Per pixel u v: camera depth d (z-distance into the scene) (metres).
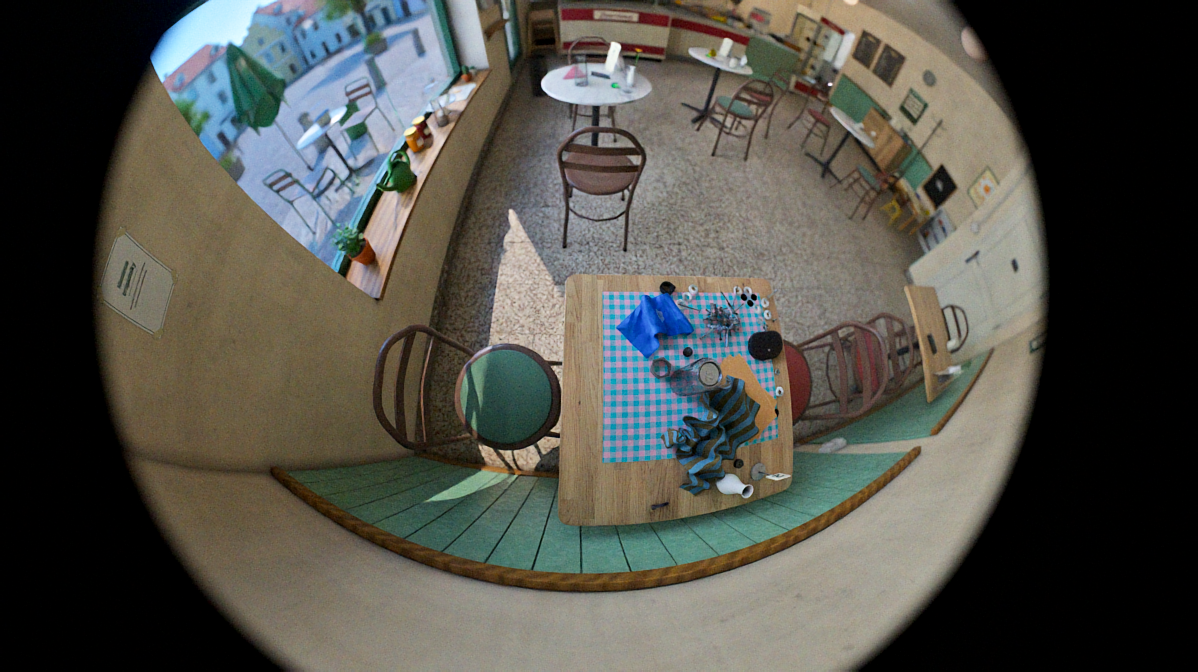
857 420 0.984
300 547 0.150
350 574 0.163
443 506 0.571
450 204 1.622
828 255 1.636
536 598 0.246
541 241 1.725
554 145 2.161
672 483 0.528
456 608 0.184
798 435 1.110
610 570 0.328
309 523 0.231
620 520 0.495
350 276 0.997
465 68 1.677
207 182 0.188
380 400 0.530
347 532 0.278
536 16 2.679
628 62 3.153
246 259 0.354
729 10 3.246
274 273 0.457
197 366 0.175
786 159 2.165
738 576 0.230
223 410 0.226
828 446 0.728
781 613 0.096
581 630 0.168
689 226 1.751
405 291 1.180
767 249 1.664
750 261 1.624
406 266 1.184
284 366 0.474
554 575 0.299
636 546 0.419
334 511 0.304
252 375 0.351
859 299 1.450
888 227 1.812
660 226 1.753
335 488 0.428
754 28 3.318
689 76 2.989
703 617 0.155
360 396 0.807
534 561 0.363
